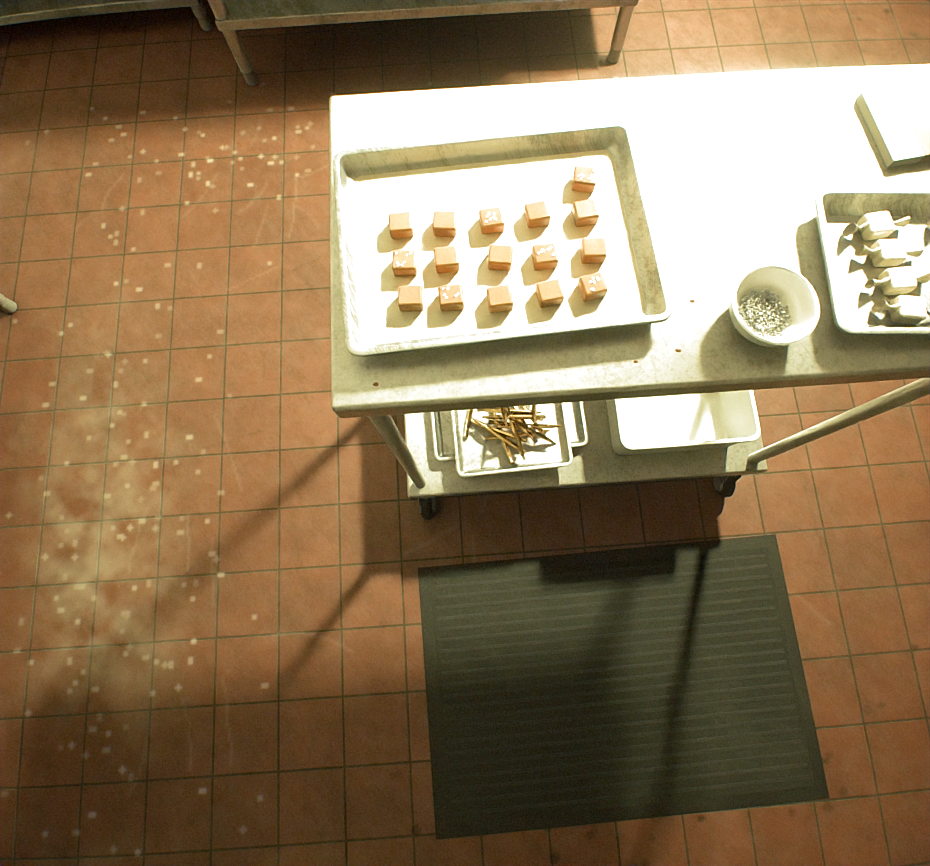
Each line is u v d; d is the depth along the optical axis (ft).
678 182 2.084
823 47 5.732
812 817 4.080
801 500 4.631
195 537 4.570
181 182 5.363
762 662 4.317
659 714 4.232
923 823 4.063
